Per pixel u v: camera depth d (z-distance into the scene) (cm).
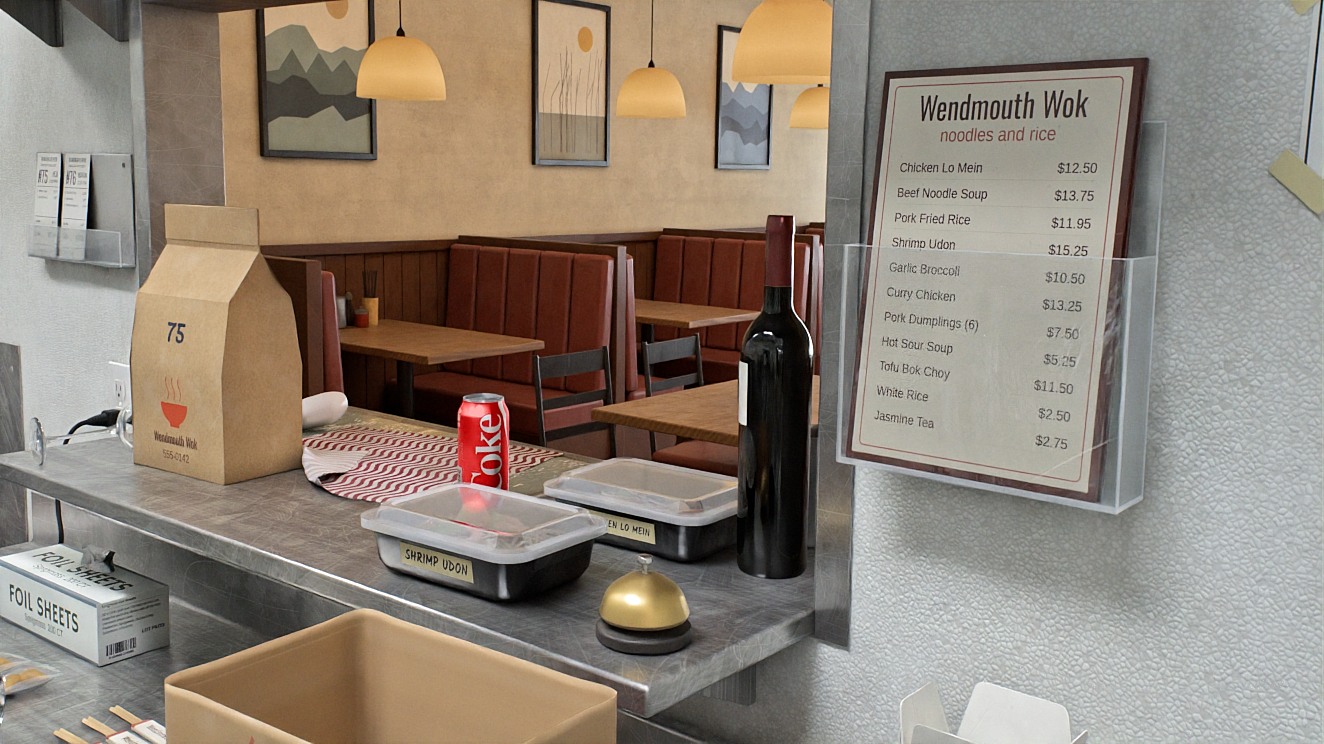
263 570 134.4
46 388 217.8
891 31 109.1
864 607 115.5
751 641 111.2
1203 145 93.7
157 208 191.7
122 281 198.3
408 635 103.0
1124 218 95.0
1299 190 89.7
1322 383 89.9
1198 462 95.7
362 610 106.0
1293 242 90.4
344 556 132.7
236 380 161.5
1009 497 105.5
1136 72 95.0
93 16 187.2
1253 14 90.9
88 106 200.4
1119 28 96.8
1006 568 106.2
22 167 216.5
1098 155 96.4
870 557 114.6
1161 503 97.7
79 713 150.7
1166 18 94.6
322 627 102.8
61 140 207.0
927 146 105.4
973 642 108.8
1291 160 89.9
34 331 218.9
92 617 164.1
